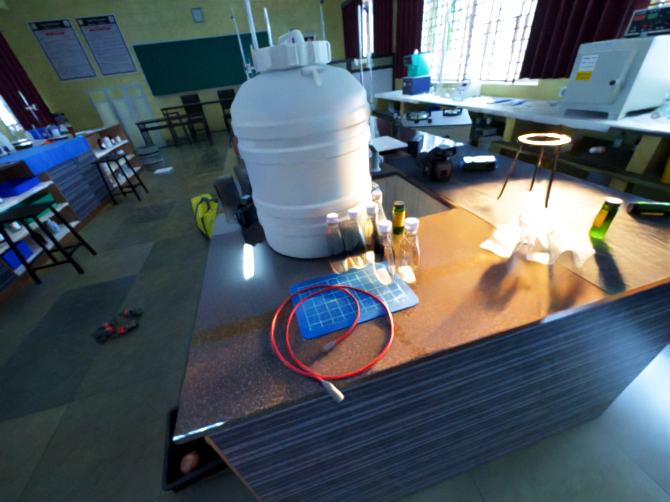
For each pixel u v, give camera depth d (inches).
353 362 19.66
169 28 285.26
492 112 120.95
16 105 226.35
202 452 45.71
